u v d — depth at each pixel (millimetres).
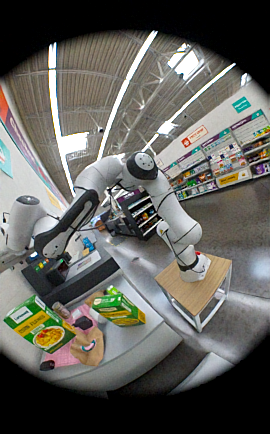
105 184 297
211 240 1069
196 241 284
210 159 2225
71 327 229
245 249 543
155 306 706
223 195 1891
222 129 1371
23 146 1138
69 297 435
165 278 510
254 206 788
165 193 335
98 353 119
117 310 201
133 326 216
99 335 198
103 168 272
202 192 2921
